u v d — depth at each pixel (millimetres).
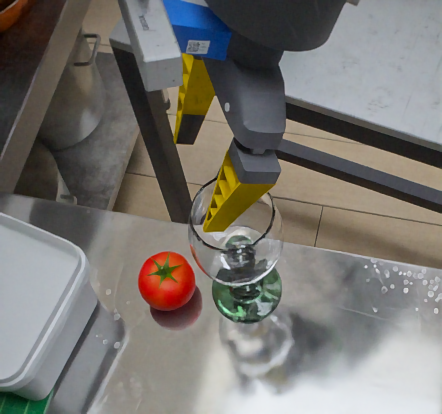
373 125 919
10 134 1169
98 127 1718
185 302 697
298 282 724
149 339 706
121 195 1828
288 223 1773
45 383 662
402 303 710
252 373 687
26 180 1509
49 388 676
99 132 1712
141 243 750
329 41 972
